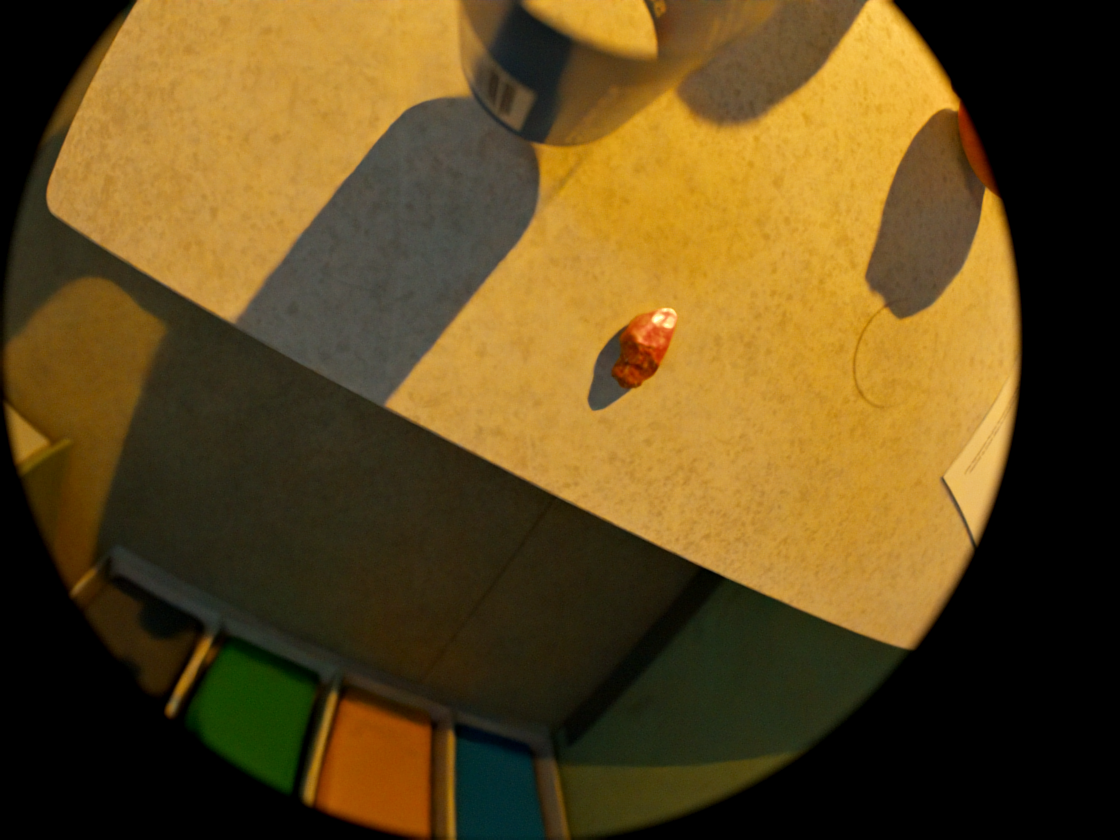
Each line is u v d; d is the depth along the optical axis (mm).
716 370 200
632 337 180
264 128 162
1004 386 220
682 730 889
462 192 174
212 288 173
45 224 803
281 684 961
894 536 235
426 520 1023
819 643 752
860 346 204
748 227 187
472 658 1127
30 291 828
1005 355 217
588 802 953
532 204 177
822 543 229
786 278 193
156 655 828
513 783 1016
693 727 871
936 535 240
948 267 200
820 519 225
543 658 1147
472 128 169
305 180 168
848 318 200
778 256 191
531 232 179
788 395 206
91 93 150
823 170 184
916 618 259
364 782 836
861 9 169
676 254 187
